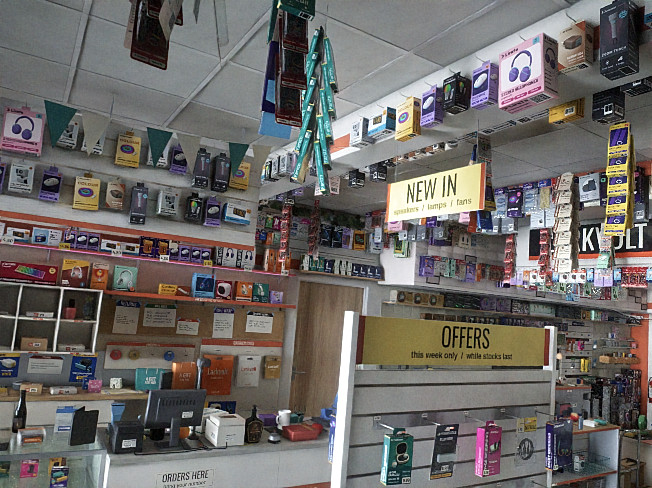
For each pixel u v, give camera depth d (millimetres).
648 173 3108
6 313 3952
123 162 2725
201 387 4780
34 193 2545
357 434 1665
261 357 5188
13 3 1940
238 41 2103
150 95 2781
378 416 1710
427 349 1868
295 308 5181
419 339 1850
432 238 5595
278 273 5179
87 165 2685
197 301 4889
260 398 5156
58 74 2592
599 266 4486
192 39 2117
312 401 5589
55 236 4137
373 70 2263
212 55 2242
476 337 2010
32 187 2542
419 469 1798
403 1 1729
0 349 3834
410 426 1784
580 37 1548
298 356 5528
